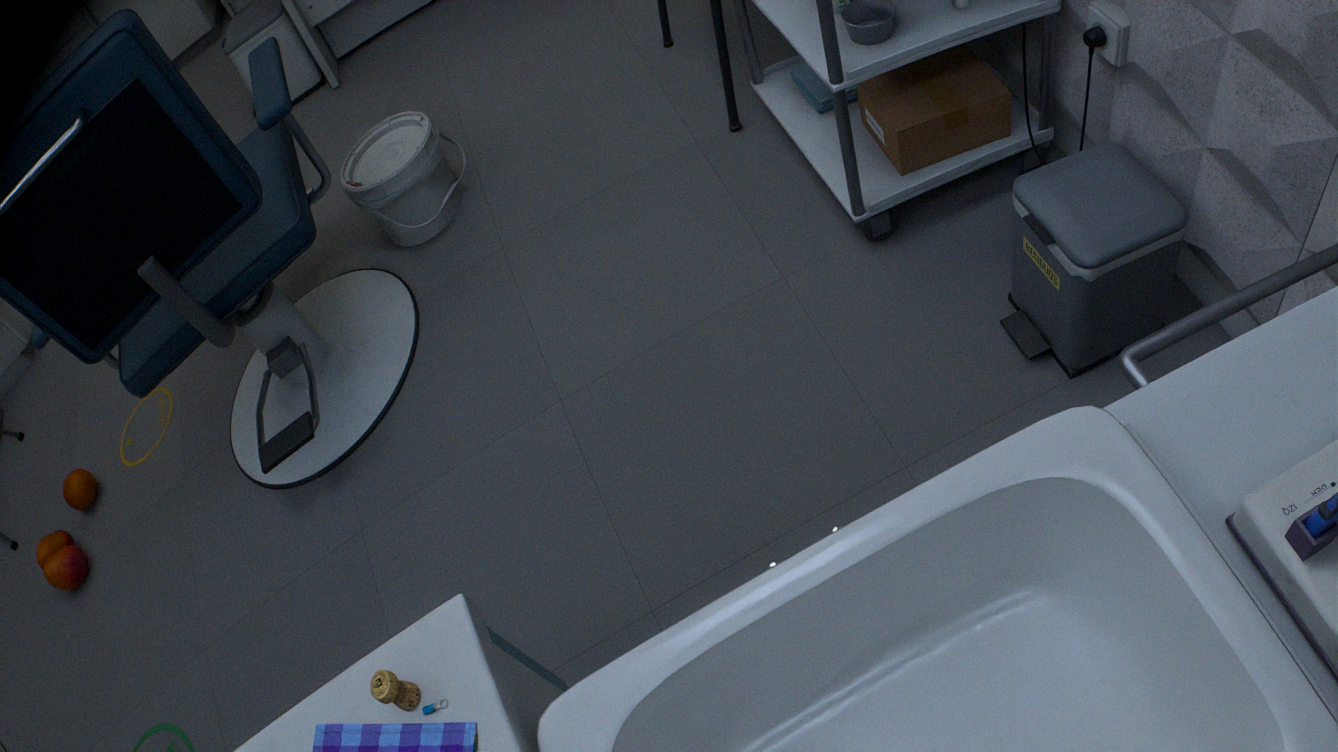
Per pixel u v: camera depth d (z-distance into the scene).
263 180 1.335
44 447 1.787
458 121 2.072
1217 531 0.759
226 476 1.714
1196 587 0.680
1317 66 1.099
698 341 1.780
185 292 1.130
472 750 0.615
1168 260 1.541
